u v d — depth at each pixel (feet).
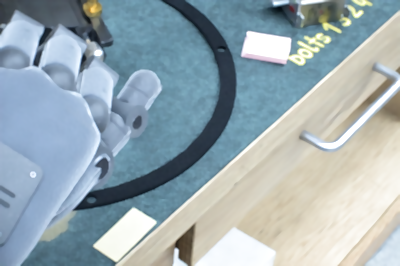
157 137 2.305
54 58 1.372
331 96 2.834
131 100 1.480
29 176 1.263
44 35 2.144
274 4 2.668
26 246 1.272
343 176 5.552
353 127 2.802
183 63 2.523
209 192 2.253
